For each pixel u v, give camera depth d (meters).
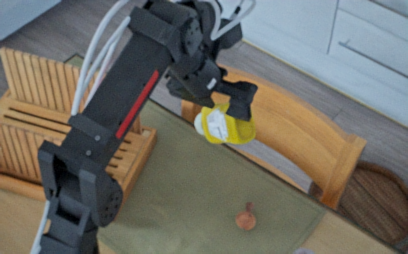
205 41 0.985
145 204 1.303
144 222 1.276
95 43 0.831
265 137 1.449
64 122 1.383
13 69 1.352
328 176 1.358
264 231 1.271
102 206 0.853
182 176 1.350
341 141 1.296
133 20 0.889
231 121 1.101
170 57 0.913
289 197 1.324
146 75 0.869
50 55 2.644
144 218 1.282
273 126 1.420
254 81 1.387
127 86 0.860
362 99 2.511
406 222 1.649
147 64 0.872
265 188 1.336
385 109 2.468
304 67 2.606
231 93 1.028
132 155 1.328
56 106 1.399
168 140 1.410
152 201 1.308
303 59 2.583
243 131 1.107
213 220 1.284
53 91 1.368
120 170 1.303
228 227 1.274
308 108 1.342
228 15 2.705
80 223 0.863
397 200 1.690
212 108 1.156
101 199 0.842
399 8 2.110
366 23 2.233
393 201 1.688
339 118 2.471
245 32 2.701
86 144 0.829
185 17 0.897
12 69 1.353
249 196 1.323
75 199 0.863
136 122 1.345
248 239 1.259
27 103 1.411
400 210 1.671
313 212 1.302
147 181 1.339
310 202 1.318
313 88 2.568
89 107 0.852
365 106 2.514
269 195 1.326
